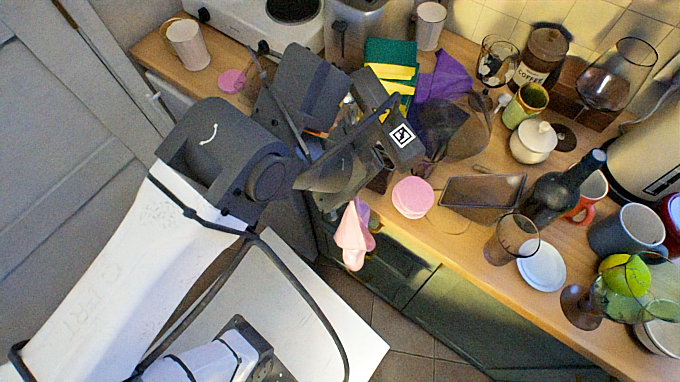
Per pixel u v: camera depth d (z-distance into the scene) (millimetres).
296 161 248
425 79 832
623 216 622
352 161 362
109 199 1063
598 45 746
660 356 558
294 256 703
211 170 213
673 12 633
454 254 635
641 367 550
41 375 187
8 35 670
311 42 817
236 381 449
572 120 793
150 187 211
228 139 212
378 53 645
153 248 201
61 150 869
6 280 898
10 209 828
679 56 668
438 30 843
